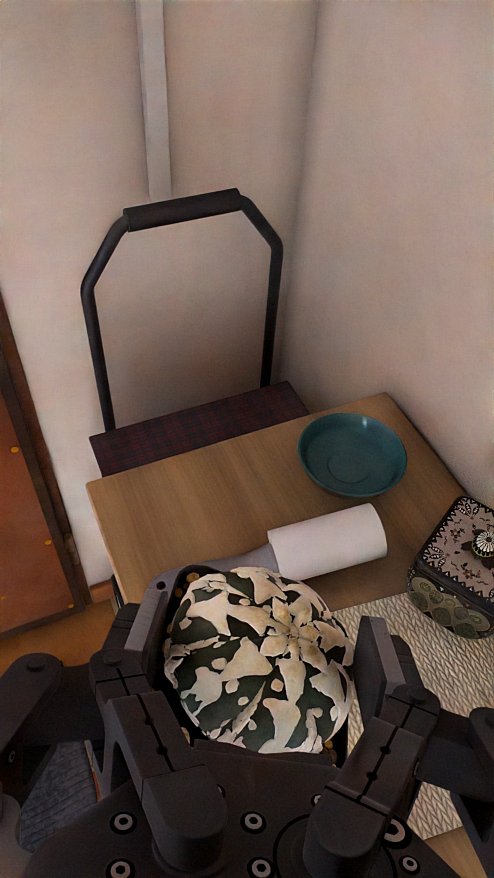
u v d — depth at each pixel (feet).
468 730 0.520
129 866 0.362
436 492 2.271
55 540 3.781
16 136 2.205
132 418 3.448
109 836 0.381
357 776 0.424
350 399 2.944
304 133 2.646
